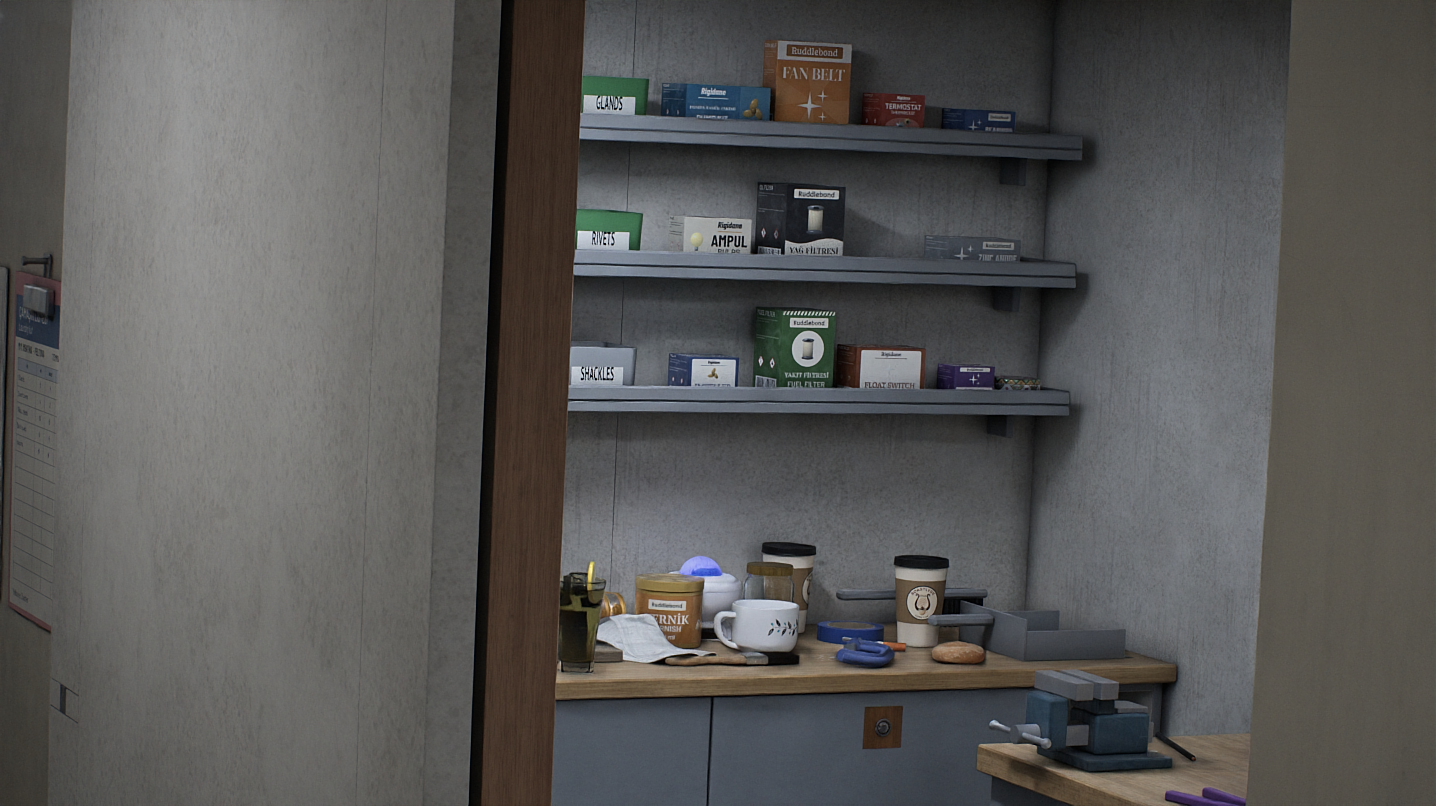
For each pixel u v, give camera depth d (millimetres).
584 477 6305
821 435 6480
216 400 2828
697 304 6360
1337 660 1539
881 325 6507
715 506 6410
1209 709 6111
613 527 6336
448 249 2382
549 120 2407
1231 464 6058
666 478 6367
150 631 2991
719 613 6108
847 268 6258
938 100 6511
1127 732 5316
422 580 2412
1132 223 6348
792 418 6454
